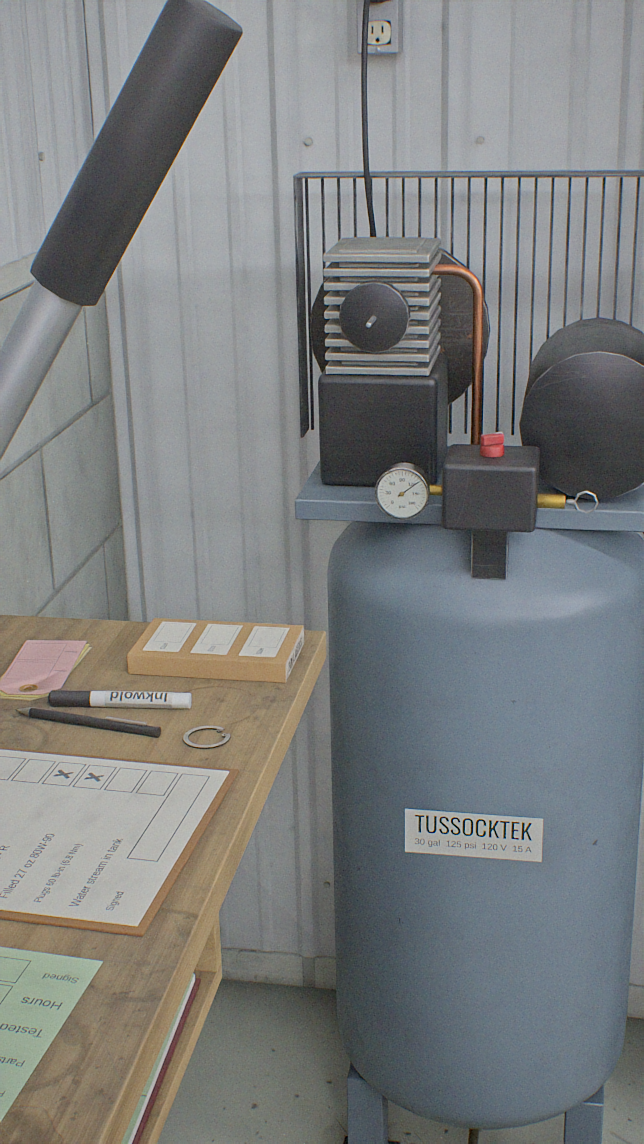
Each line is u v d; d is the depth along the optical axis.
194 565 2.201
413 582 1.641
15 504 1.775
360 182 1.952
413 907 1.769
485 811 1.689
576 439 1.622
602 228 1.786
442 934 1.764
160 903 1.000
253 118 1.947
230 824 1.100
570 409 1.611
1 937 0.971
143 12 1.922
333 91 1.916
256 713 1.274
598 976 1.830
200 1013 1.504
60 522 1.931
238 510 2.156
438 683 1.645
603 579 1.643
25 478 1.804
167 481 2.159
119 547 2.185
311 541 2.153
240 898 2.406
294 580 2.173
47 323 0.478
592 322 1.733
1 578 1.742
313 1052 2.284
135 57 1.945
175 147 0.455
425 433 1.682
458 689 1.640
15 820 1.105
